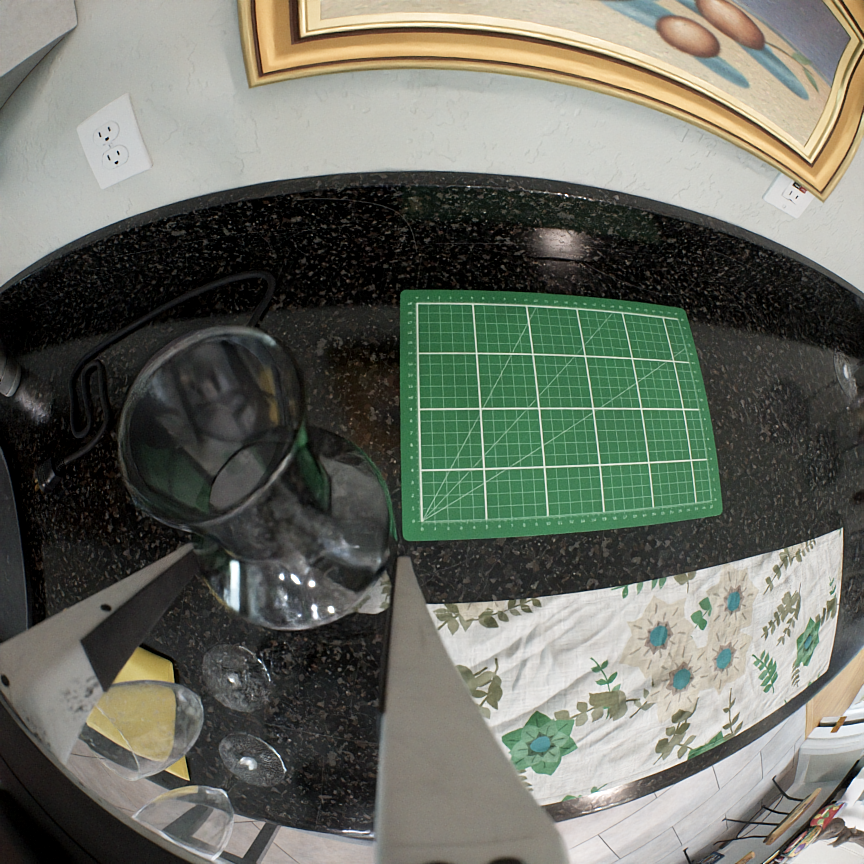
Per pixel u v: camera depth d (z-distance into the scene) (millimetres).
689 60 168
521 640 350
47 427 363
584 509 381
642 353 427
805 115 146
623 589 366
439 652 91
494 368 410
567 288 443
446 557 367
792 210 315
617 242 417
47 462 328
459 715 69
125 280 403
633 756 318
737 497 397
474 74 248
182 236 363
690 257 425
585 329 429
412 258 440
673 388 420
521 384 408
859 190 203
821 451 422
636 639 354
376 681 334
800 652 348
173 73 179
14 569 303
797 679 337
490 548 371
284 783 294
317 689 328
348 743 315
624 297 447
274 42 170
